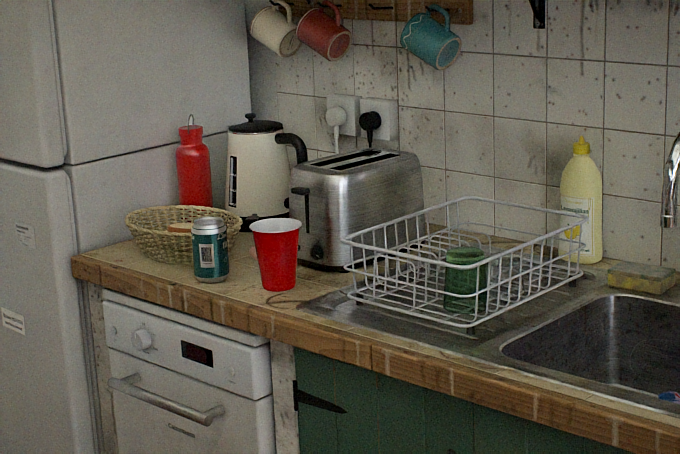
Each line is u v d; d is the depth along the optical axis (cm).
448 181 248.6
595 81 219.0
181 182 253.7
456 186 247.4
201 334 217.8
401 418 191.5
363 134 258.6
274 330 203.0
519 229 238.7
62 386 251.7
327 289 215.1
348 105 259.8
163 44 254.0
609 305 206.8
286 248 211.8
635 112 214.8
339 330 194.5
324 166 226.3
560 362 197.7
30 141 238.8
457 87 241.4
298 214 226.5
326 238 222.3
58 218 241.2
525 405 168.6
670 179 177.2
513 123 233.8
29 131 238.3
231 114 271.3
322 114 269.7
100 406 254.2
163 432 233.9
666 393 199.8
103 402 252.8
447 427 184.9
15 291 256.4
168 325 224.1
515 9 227.6
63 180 240.7
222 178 272.3
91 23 239.9
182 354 222.9
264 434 214.1
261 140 251.4
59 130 238.3
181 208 249.7
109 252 244.3
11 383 266.9
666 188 177.5
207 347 217.1
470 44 236.8
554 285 204.8
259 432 213.2
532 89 229.0
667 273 204.8
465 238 243.1
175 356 224.7
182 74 259.1
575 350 200.7
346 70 261.6
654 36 208.9
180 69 258.4
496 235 243.0
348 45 254.6
